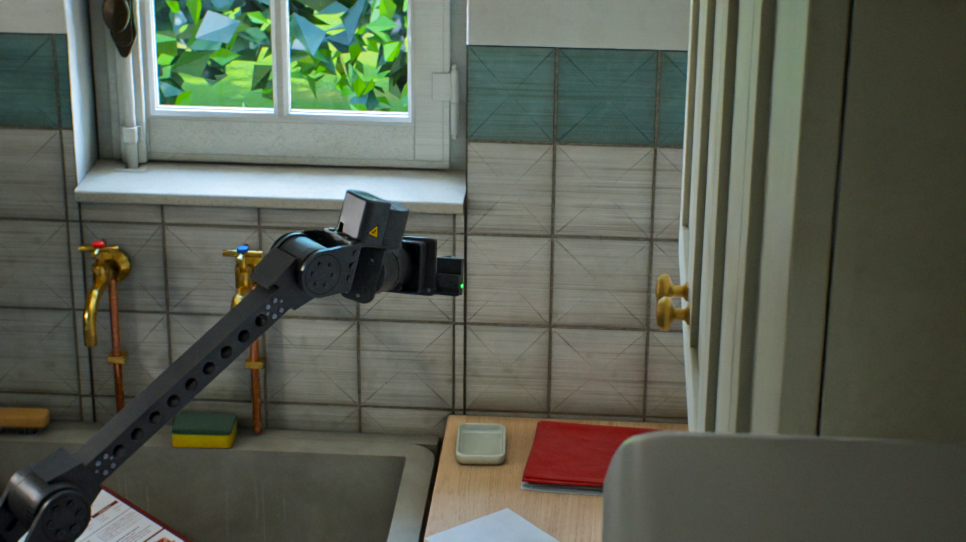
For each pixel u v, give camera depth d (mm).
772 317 1083
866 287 901
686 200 2231
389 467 3142
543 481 2945
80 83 3080
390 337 3143
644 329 3108
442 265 2436
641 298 3088
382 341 3146
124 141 3133
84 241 3120
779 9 1106
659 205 3028
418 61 3082
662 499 741
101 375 3204
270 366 3177
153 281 3136
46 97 3035
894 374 916
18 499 2162
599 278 3080
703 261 1875
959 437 926
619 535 729
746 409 1229
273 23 3085
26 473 2178
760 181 1174
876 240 893
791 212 904
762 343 1146
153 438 3182
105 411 3228
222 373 3187
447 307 3117
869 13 855
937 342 909
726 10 1487
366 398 3185
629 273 3074
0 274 3151
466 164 3028
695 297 1917
